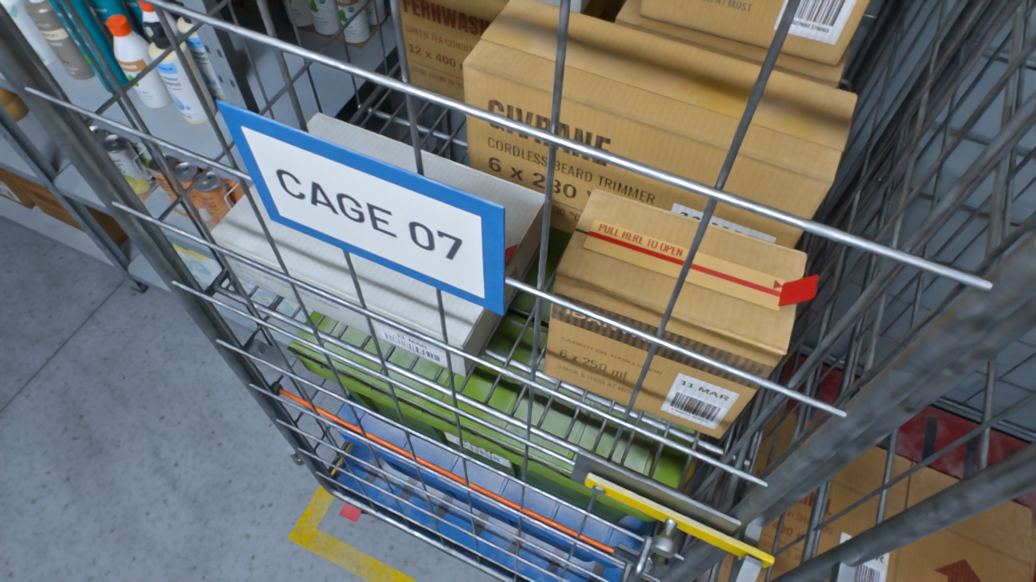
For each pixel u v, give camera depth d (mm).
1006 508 1475
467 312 757
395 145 892
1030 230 1241
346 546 1636
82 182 1627
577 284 625
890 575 1399
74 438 1774
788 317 607
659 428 783
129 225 684
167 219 1570
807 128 706
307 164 434
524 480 791
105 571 1602
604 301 631
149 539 1641
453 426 950
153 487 1708
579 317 671
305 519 1668
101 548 1630
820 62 788
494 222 394
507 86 757
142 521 1664
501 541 1475
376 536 1649
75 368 1881
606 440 942
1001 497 425
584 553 1201
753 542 622
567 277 627
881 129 1211
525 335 1029
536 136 325
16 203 2062
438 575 1603
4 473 1724
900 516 521
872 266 917
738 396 675
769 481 510
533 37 780
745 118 271
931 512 483
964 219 1282
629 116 715
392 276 781
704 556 700
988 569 1407
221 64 924
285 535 1649
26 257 2078
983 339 329
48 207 1971
